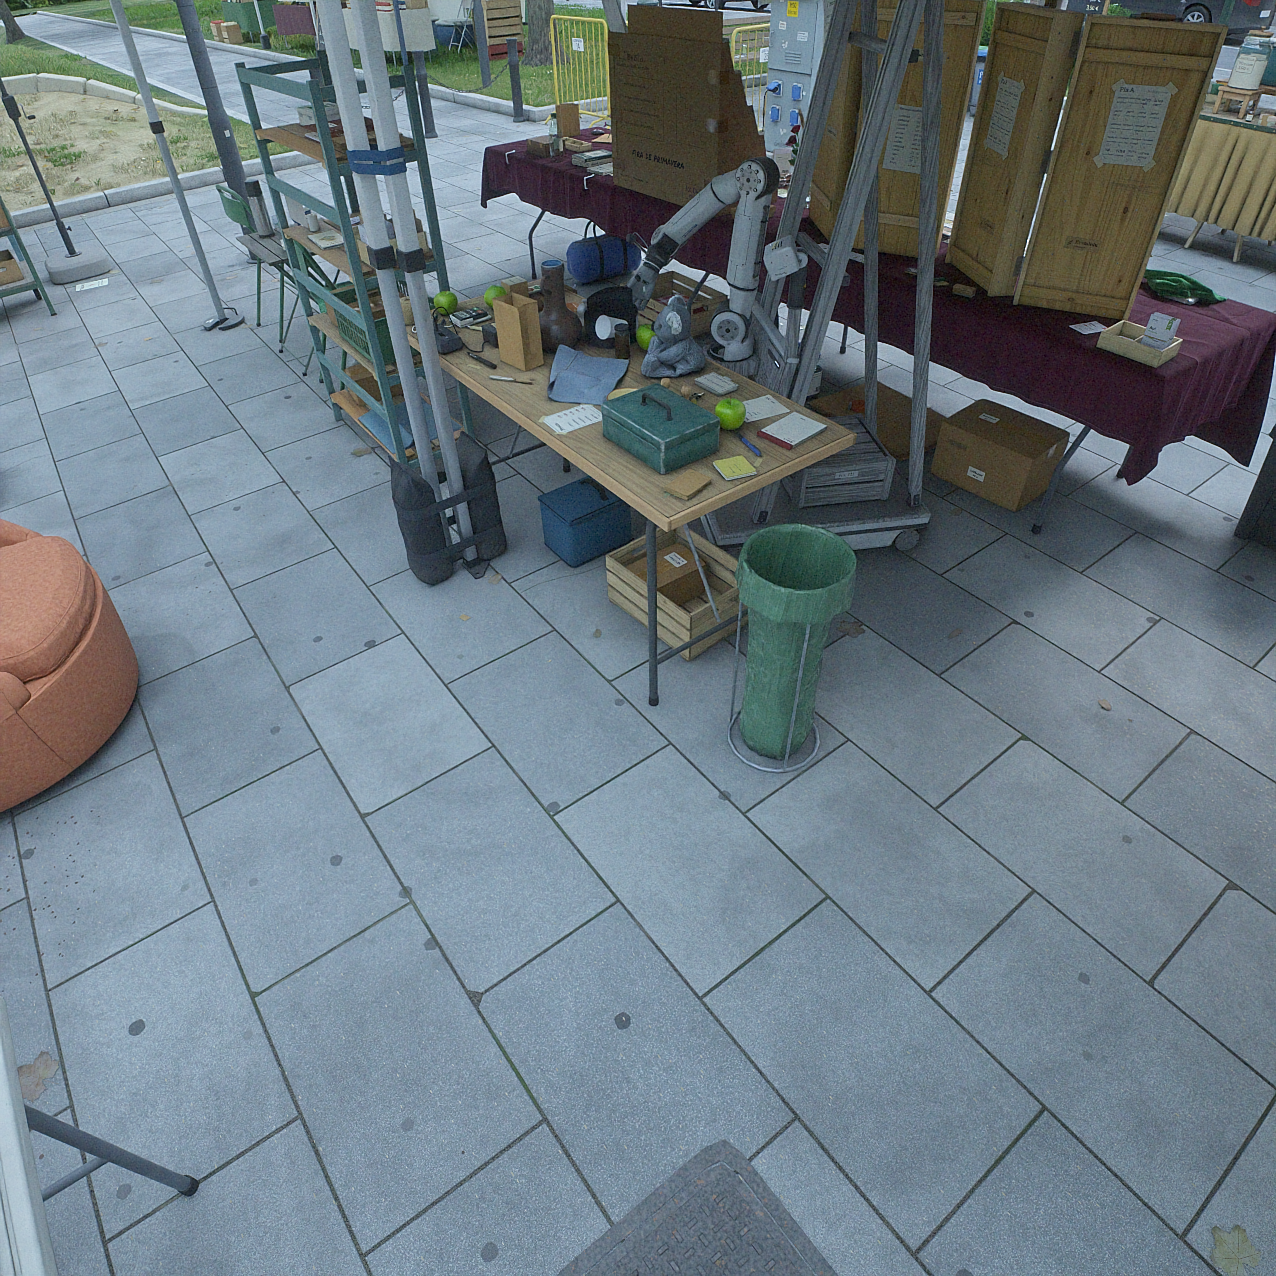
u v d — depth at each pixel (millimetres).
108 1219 1430
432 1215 1440
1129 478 2416
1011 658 2459
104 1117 1564
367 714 2364
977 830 2016
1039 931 1812
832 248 2133
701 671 2457
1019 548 2863
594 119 8848
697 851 2000
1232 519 2967
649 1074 1618
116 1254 1388
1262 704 2288
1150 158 2238
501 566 2865
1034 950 1779
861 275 2943
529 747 2258
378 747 2271
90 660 2131
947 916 1850
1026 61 2332
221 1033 1691
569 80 10304
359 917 1889
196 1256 1389
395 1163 1505
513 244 5556
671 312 2166
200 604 2760
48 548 2237
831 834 2023
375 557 2927
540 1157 1510
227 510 3189
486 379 2309
